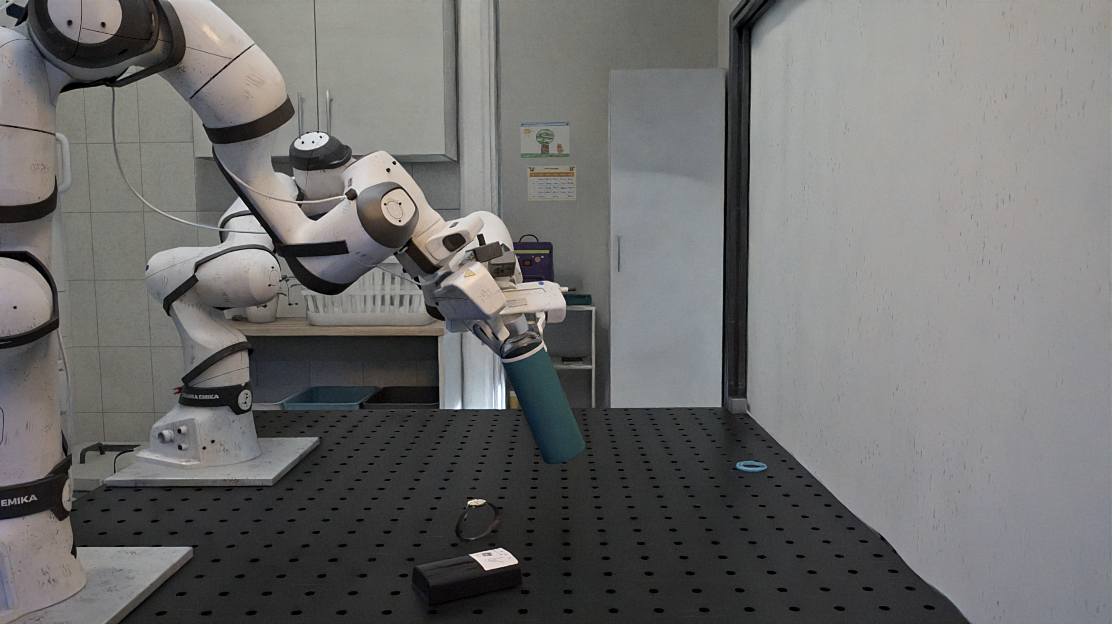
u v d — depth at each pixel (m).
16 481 0.911
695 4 4.996
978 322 0.892
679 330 4.652
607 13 5.021
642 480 1.444
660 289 4.633
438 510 1.294
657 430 1.808
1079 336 0.718
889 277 1.140
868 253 1.203
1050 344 0.766
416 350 3.073
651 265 4.622
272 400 3.094
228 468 1.479
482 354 3.073
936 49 0.981
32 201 0.911
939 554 0.991
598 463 1.553
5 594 0.897
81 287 3.116
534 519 1.257
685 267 4.616
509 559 1.022
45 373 0.916
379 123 2.757
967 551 0.918
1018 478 0.823
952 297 0.954
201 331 1.496
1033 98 0.789
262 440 1.679
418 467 1.533
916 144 1.048
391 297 3.075
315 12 2.729
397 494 1.375
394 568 1.070
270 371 3.120
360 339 3.077
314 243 1.102
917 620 0.917
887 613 0.934
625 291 4.642
